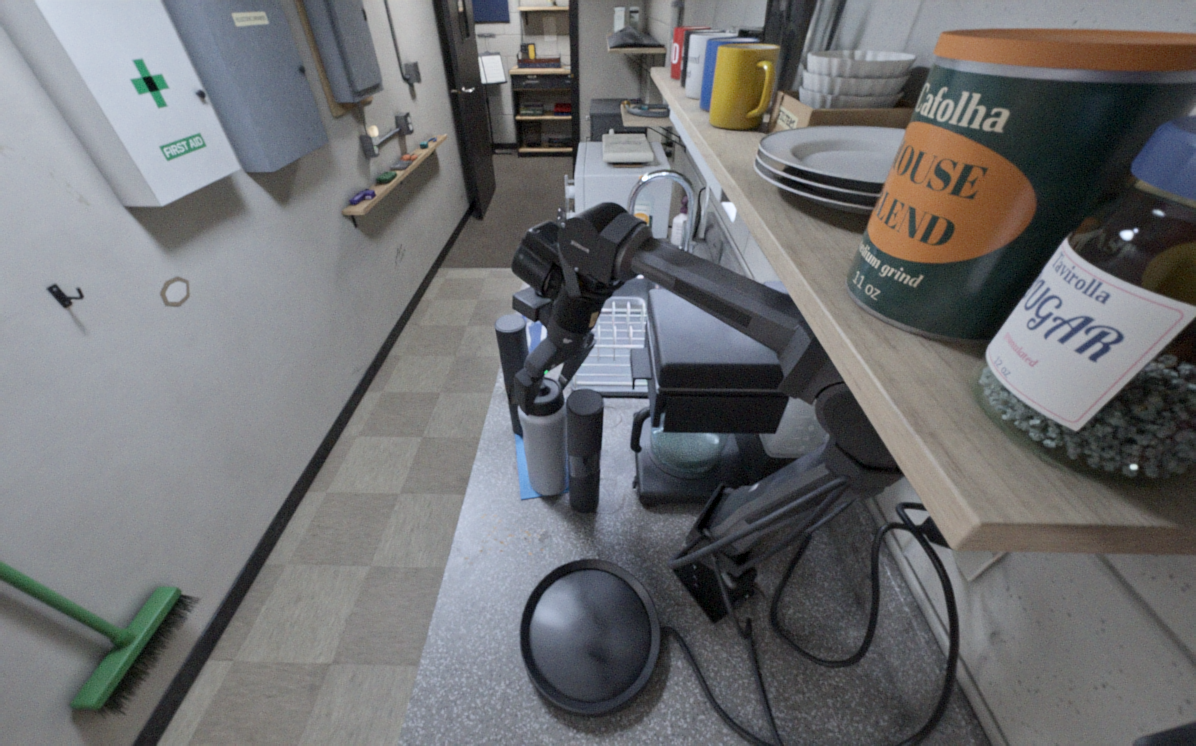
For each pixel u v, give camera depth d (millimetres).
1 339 896
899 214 241
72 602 985
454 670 555
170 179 1141
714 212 1462
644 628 574
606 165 1550
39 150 954
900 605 529
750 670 551
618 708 509
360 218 2244
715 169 539
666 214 1543
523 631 569
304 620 1456
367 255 2316
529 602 595
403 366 2458
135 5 1051
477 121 3896
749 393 562
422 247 3040
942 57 213
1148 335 147
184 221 1290
